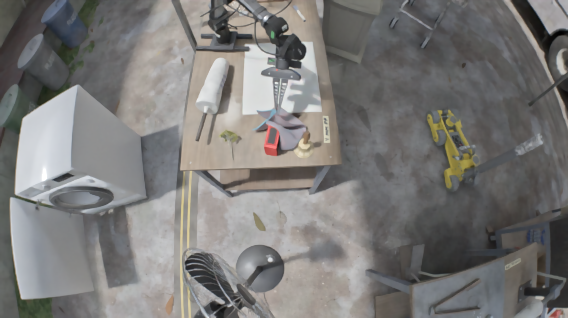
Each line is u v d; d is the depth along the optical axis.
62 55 2.322
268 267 1.519
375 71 2.054
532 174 1.688
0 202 1.442
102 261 1.541
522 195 1.628
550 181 1.647
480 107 1.935
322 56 1.124
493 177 1.703
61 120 1.035
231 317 0.497
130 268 1.533
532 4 2.081
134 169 1.623
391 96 1.967
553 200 1.574
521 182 1.670
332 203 1.687
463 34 2.271
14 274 1.399
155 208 1.689
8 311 1.071
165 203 1.701
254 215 1.664
